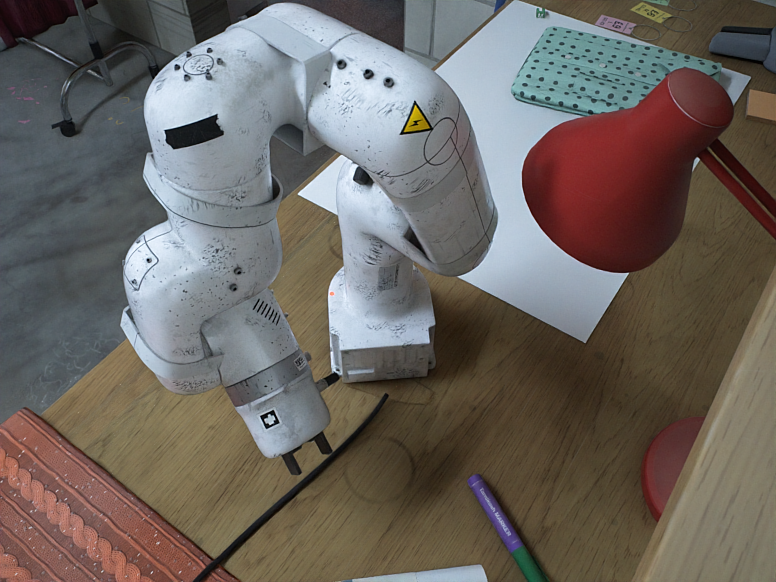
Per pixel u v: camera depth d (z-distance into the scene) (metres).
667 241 0.504
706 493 0.195
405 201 0.467
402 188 0.452
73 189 2.333
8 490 0.726
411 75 0.419
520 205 0.999
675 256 0.938
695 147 0.444
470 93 1.170
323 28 0.447
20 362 1.898
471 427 0.778
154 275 0.481
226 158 0.429
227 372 0.579
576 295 0.894
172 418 0.788
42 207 2.280
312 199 1.010
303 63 0.418
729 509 0.192
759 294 0.895
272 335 0.586
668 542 0.187
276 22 0.447
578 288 0.901
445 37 1.942
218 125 0.414
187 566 0.678
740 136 1.096
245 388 0.580
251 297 0.541
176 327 0.503
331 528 0.707
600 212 0.480
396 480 0.739
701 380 0.815
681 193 0.482
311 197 1.013
